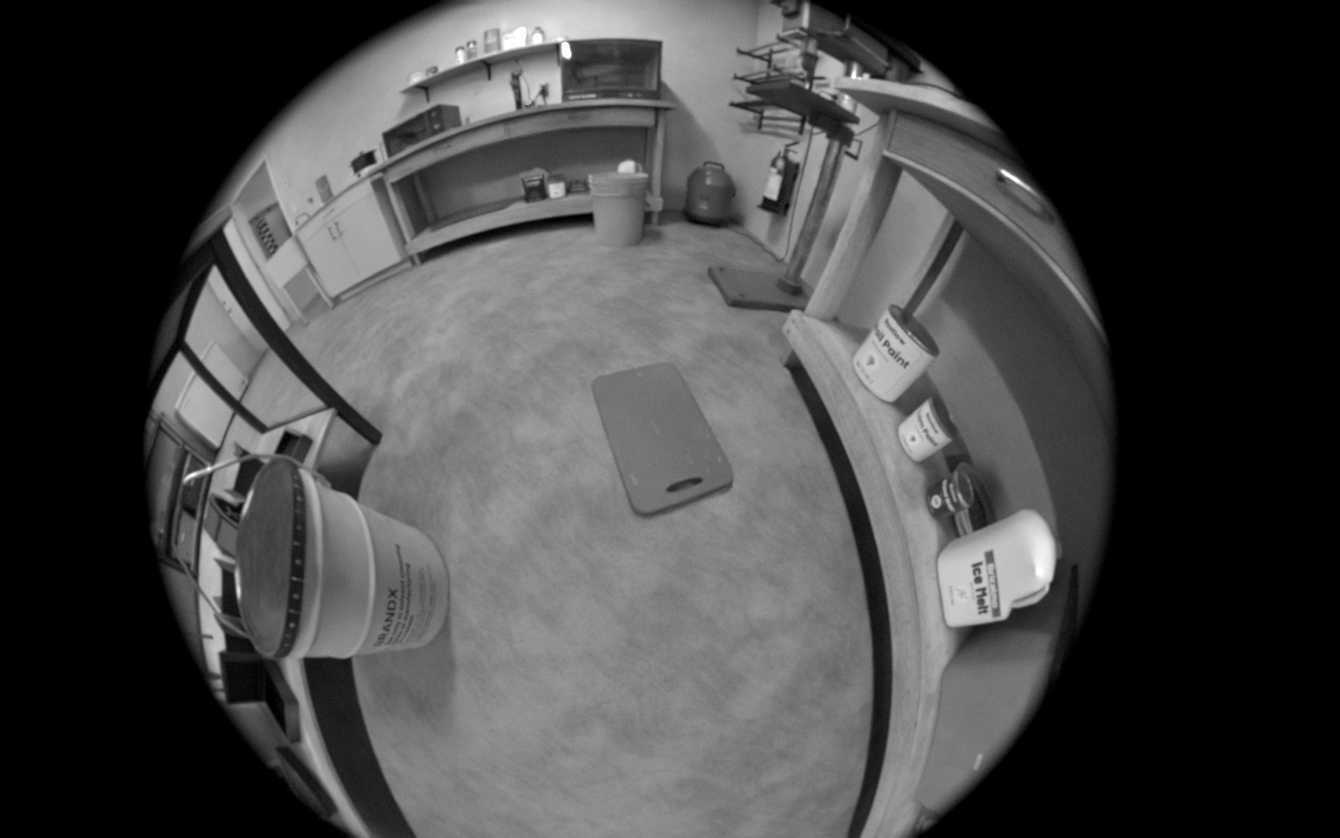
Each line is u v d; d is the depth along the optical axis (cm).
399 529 43.0
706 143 118.6
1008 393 26.7
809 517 58.9
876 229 35.2
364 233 91.0
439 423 70.0
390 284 126.1
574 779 28.4
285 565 13.5
